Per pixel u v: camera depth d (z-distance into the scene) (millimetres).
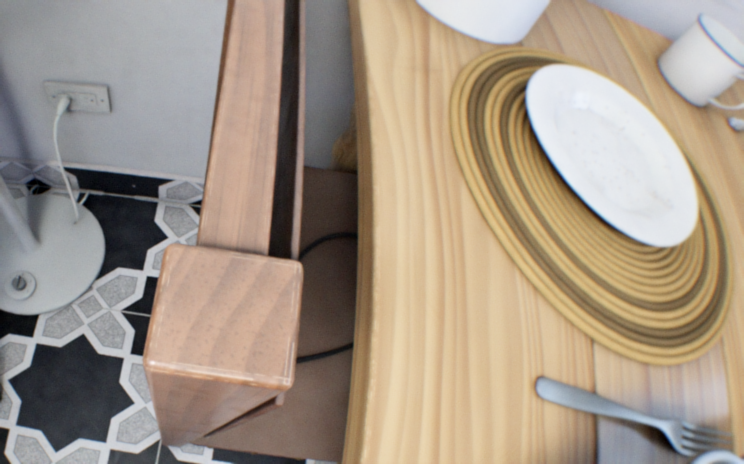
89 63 756
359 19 363
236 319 122
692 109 344
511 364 256
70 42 712
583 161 299
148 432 981
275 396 141
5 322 1063
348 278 620
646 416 231
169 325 122
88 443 974
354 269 624
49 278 1067
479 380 254
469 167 299
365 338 275
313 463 954
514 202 290
